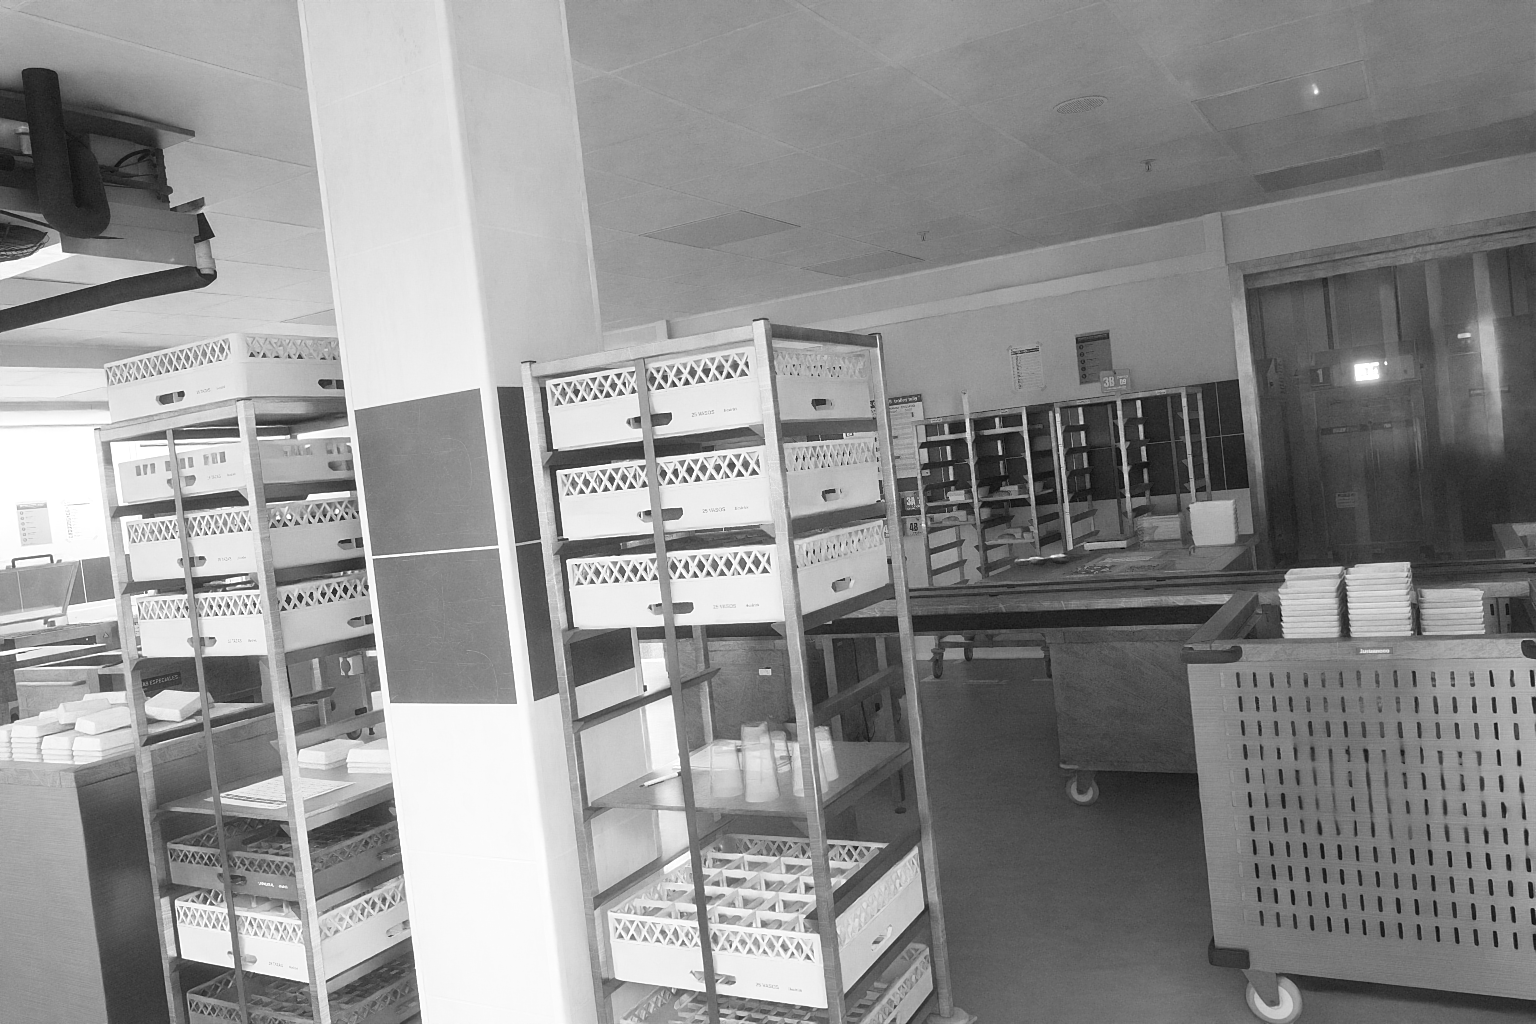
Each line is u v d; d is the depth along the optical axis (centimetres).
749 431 268.7
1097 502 743.9
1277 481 1091.7
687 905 240.2
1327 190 659.8
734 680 516.6
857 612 415.9
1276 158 562.6
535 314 251.8
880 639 465.5
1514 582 306.5
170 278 354.4
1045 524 734.5
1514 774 239.4
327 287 621.2
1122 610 368.0
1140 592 377.4
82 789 276.6
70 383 770.0
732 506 215.4
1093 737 439.7
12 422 825.1
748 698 513.8
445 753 252.3
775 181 499.3
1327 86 444.6
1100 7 337.4
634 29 315.6
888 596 251.9
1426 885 249.0
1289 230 676.4
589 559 232.0
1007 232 679.4
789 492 216.5
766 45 338.3
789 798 223.7
